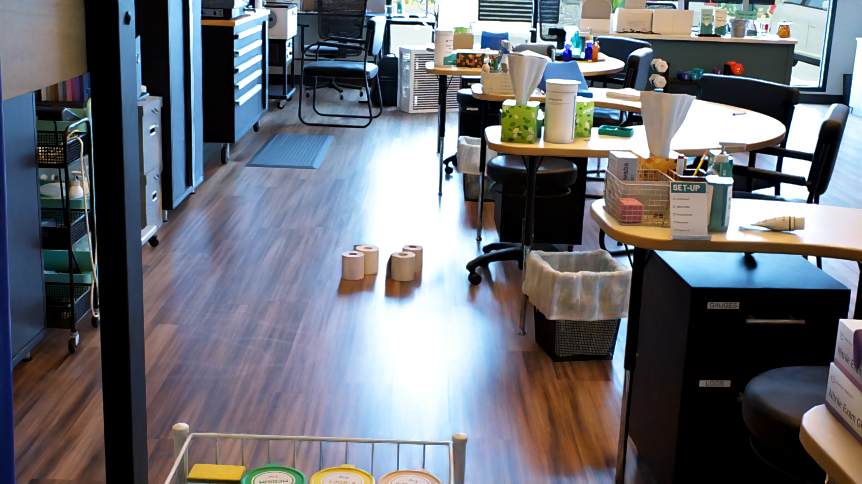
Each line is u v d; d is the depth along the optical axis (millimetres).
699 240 2471
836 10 11065
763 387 2140
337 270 4754
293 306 4252
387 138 8188
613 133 3891
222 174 6665
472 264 4591
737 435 2632
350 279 4624
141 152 4988
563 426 3254
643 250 2699
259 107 7876
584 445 3132
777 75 9067
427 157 7484
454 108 9706
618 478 2854
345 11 10050
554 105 3658
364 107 9775
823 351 2593
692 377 2585
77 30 979
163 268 4685
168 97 5280
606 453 3087
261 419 3222
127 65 1034
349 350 3806
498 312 4275
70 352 3690
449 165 7229
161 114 5301
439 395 3447
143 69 5247
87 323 3976
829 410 1539
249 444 3057
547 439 3162
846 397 1482
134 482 1117
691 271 2657
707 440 2629
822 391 2124
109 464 1109
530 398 3451
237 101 6867
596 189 6648
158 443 3042
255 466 2929
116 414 1095
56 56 926
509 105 3639
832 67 11207
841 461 1383
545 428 3235
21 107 3336
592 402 3439
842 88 11261
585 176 4991
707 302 2540
